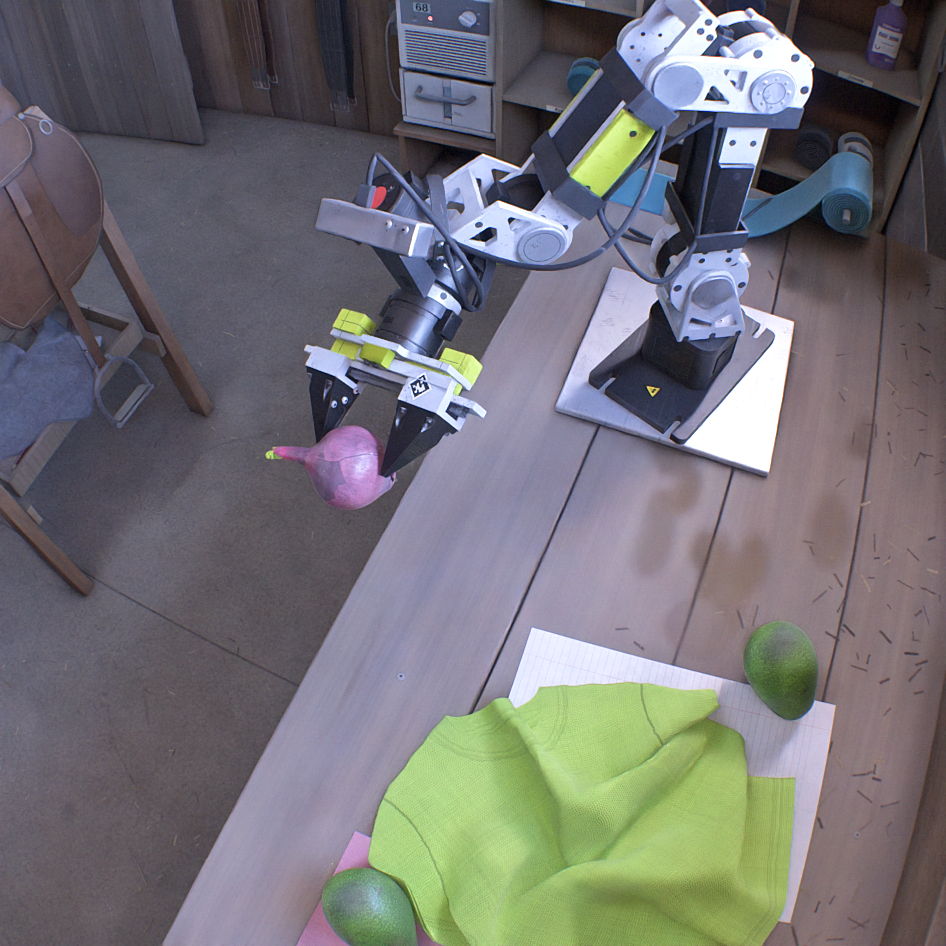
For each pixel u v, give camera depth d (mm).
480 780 636
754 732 653
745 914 540
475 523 779
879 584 729
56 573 1740
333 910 511
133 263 1608
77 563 1756
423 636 715
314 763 648
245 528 1810
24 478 1497
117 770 1479
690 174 675
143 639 1651
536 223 637
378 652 706
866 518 772
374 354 672
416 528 777
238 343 2133
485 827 606
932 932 457
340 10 2194
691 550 758
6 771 1457
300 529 1808
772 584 735
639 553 758
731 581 738
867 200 868
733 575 742
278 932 561
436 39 1977
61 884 1324
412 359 665
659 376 853
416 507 790
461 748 652
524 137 2297
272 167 2603
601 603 730
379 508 1837
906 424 840
